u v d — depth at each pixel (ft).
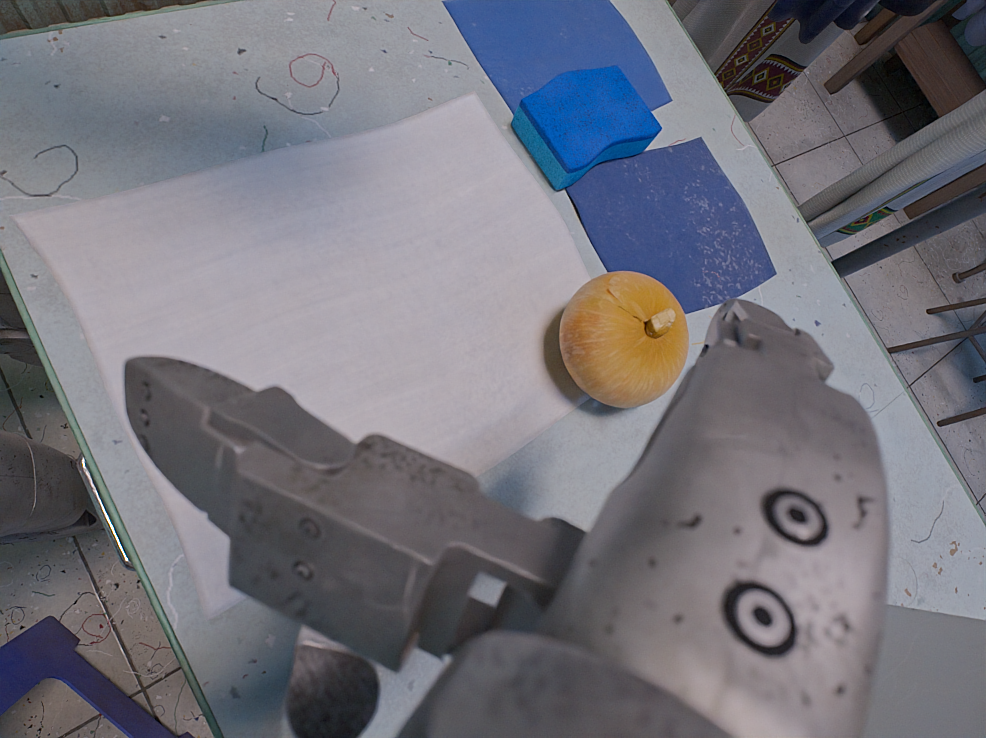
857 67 5.545
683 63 1.522
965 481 4.985
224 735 0.804
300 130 1.102
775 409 0.269
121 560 1.025
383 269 1.076
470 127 1.233
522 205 1.221
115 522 0.832
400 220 1.117
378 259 1.078
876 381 1.431
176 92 1.041
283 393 0.319
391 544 0.239
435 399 1.041
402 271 1.088
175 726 2.728
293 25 1.161
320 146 1.104
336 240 1.059
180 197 0.990
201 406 0.291
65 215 0.921
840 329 1.439
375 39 1.217
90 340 0.884
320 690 0.358
